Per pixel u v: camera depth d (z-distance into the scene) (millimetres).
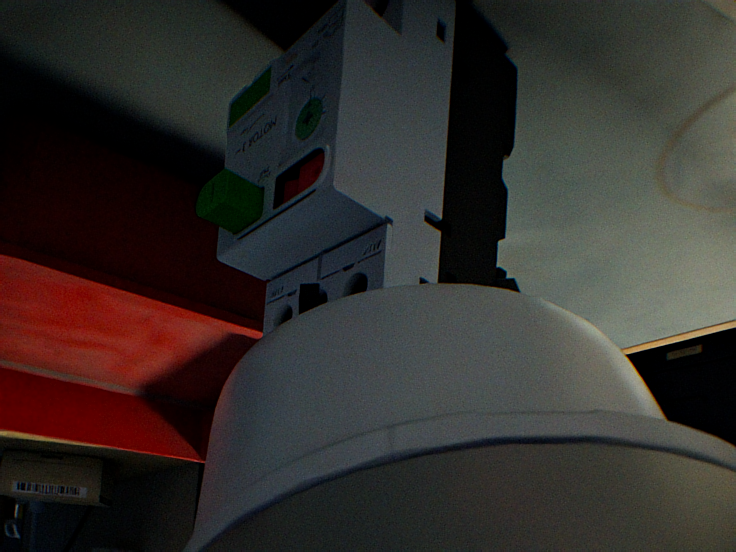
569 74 174
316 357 85
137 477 991
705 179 214
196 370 488
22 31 175
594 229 251
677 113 186
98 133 216
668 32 159
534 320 85
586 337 86
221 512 62
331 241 146
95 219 211
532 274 293
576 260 276
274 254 155
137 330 407
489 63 161
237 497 61
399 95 138
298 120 139
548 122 194
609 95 181
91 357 476
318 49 134
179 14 165
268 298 169
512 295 91
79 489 774
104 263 211
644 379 1565
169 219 227
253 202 142
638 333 352
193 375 503
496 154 163
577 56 168
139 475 957
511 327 83
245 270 165
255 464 77
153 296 214
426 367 77
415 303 88
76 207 208
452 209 151
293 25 166
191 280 229
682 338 354
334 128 126
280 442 77
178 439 593
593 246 264
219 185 139
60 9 167
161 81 190
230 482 79
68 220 206
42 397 525
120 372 512
